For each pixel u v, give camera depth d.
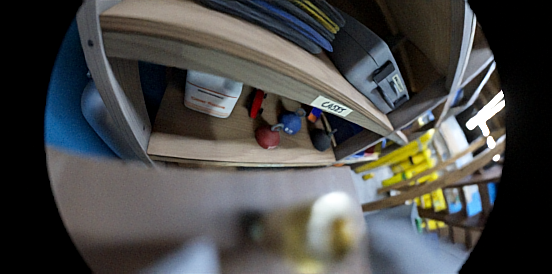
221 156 0.433
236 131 0.512
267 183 0.092
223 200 0.071
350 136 0.787
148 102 0.748
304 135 0.722
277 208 0.060
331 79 0.236
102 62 0.080
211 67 0.149
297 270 0.067
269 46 0.161
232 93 0.409
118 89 0.129
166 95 0.412
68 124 0.138
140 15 0.070
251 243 0.065
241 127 0.533
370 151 1.041
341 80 0.285
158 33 0.092
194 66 0.141
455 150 1.790
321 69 0.233
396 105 0.425
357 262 0.091
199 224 0.057
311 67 0.205
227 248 0.057
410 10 0.243
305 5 0.177
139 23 0.074
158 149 0.326
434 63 0.356
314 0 0.167
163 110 0.384
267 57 0.152
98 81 0.095
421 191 0.773
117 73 0.116
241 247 0.061
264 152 0.534
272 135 0.519
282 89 0.205
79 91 0.170
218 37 0.118
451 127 2.040
